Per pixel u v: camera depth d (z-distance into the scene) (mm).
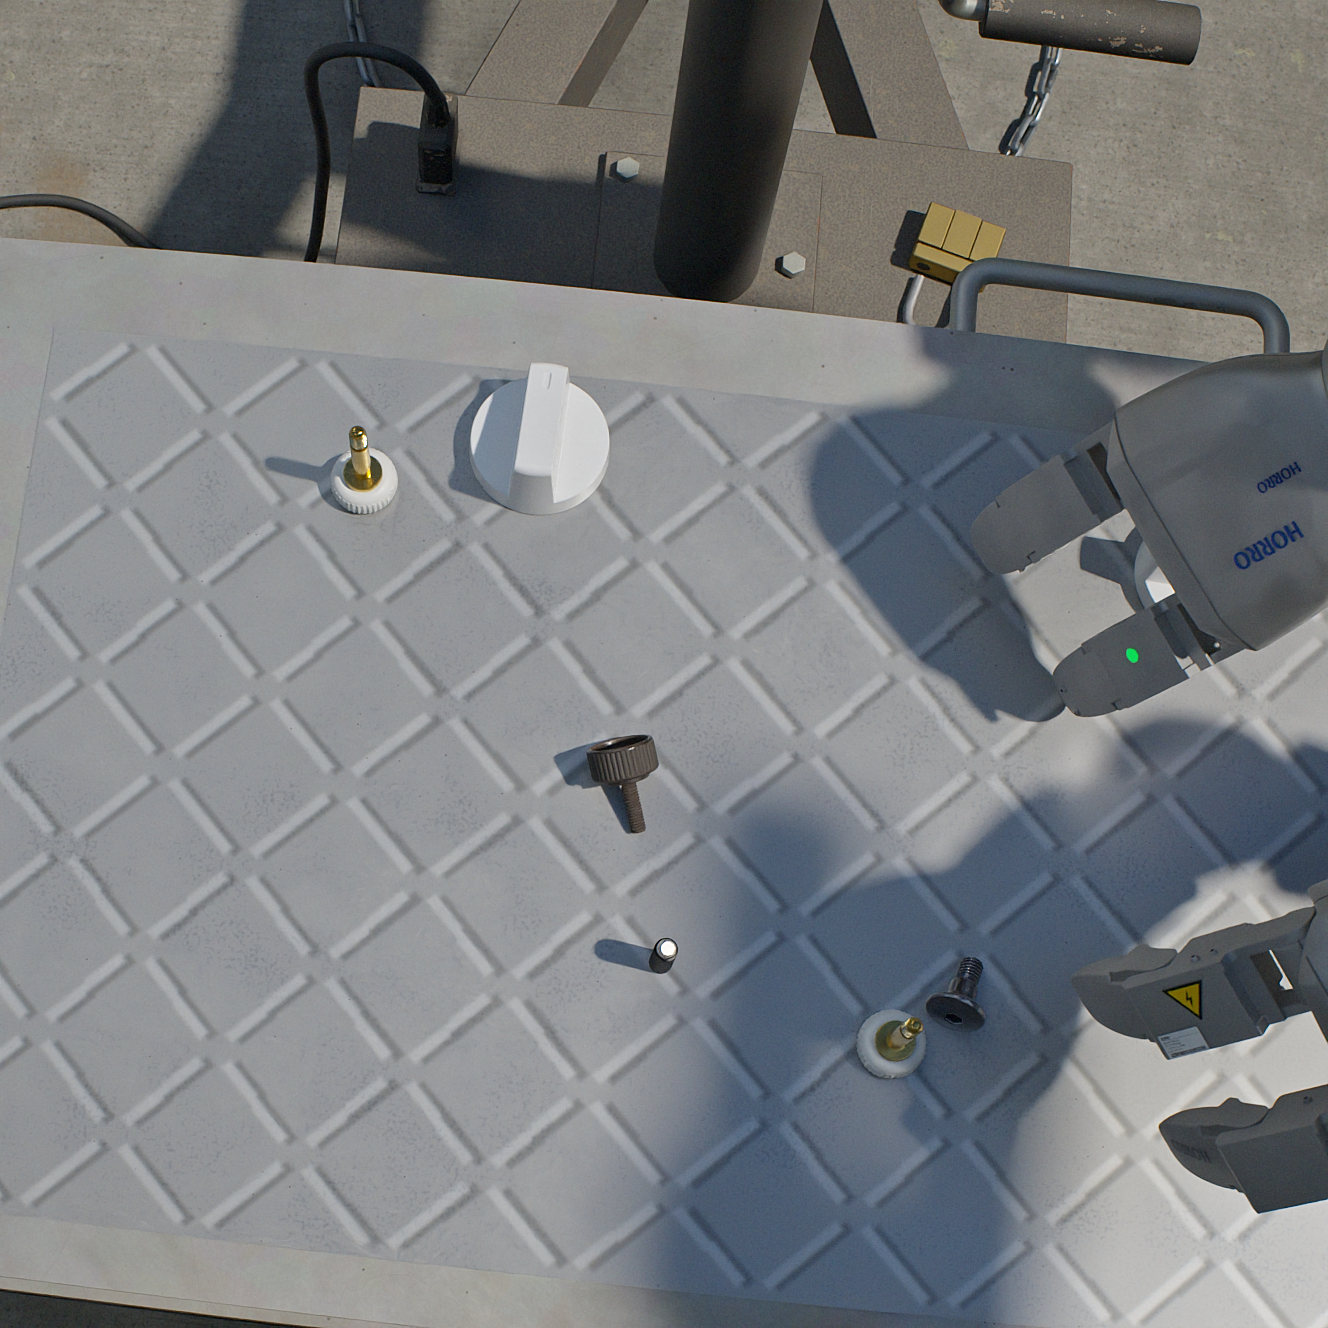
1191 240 1765
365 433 820
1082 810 843
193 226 1777
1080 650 812
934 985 832
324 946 837
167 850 844
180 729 853
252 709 854
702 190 1177
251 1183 822
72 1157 825
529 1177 821
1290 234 1766
